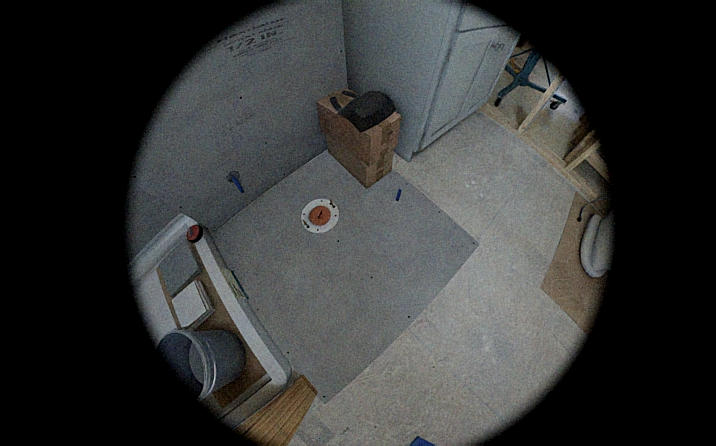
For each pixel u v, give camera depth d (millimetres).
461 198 937
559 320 702
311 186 950
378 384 635
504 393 600
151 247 712
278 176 922
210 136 550
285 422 371
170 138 451
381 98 642
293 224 871
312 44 559
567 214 916
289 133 788
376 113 646
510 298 751
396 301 748
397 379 642
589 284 755
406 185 956
